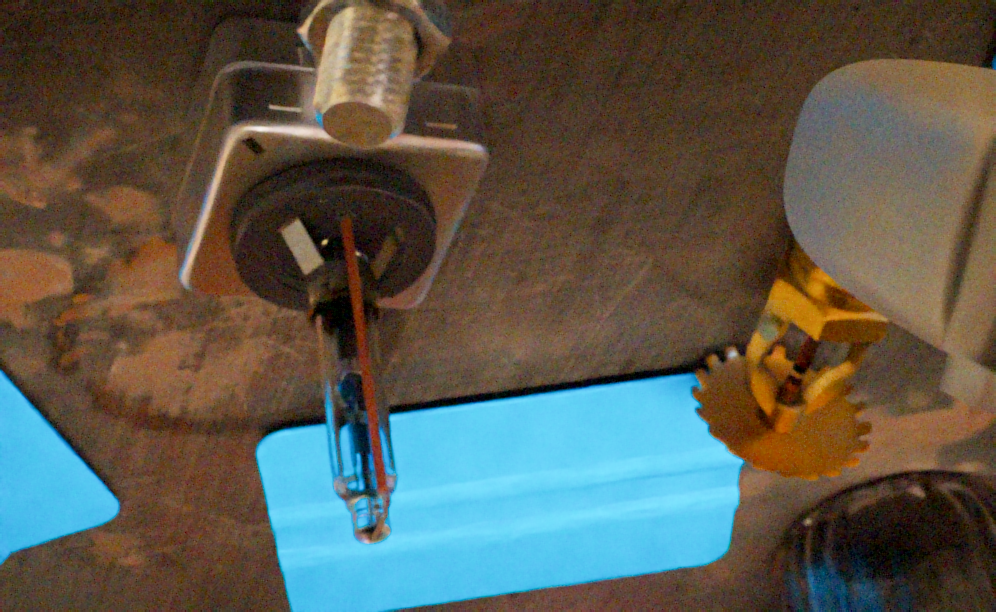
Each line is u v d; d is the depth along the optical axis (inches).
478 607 19.48
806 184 7.30
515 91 13.75
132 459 16.58
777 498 18.67
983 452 18.57
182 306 15.08
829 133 7.18
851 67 7.33
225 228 12.89
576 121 14.09
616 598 19.75
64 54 12.85
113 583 18.10
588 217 14.96
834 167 7.11
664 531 18.38
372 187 12.48
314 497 17.02
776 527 19.10
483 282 15.40
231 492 17.20
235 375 15.87
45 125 13.33
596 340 16.23
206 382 15.89
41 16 12.56
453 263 15.15
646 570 18.94
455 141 12.65
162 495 17.08
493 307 15.67
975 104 6.62
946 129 6.64
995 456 18.66
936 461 18.57
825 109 7.27
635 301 15.88
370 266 12.69
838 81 7.28
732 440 15.72
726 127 14.38
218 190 12.59
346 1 10.46
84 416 16.00
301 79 12.55
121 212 14.13
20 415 15.56
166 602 18.51
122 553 17.72
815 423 16.13
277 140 12.30
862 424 16.11
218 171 12.48
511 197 14.64
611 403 16.60
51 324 15.01
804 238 7.36
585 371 16.55
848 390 16.35
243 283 13.36
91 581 18.02
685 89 13.99
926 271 6.65
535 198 14.69
